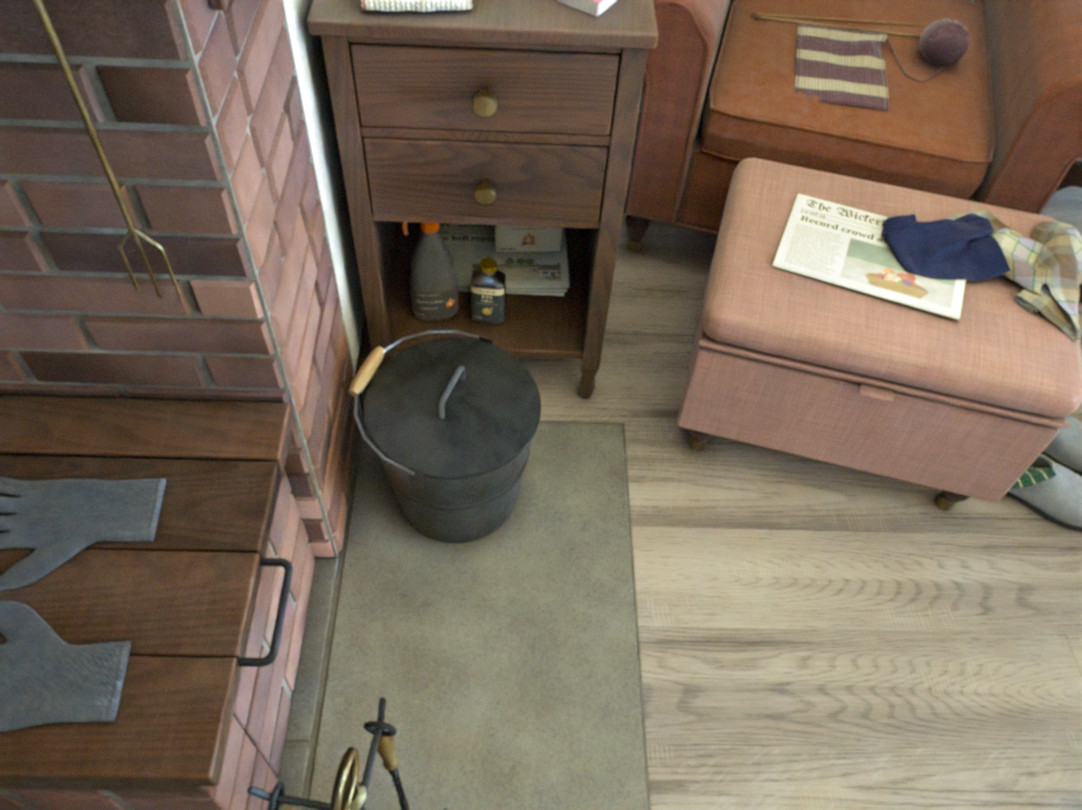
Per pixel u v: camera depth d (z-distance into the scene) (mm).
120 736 915
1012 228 1533
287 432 1166
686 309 1943
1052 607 1552
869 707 1431
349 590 1508
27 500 1069
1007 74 1678
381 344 1642
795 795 1345
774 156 1691
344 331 1538
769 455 1719
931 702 1441
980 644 1505
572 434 1723
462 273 1750
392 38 1163
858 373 1393
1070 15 1556
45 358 1116
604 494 1644
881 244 1484
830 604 1537
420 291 1635
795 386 1456
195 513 1074
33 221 945
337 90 1222
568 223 1416
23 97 819
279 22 1049
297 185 1160
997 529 1642
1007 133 1595
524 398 1428
